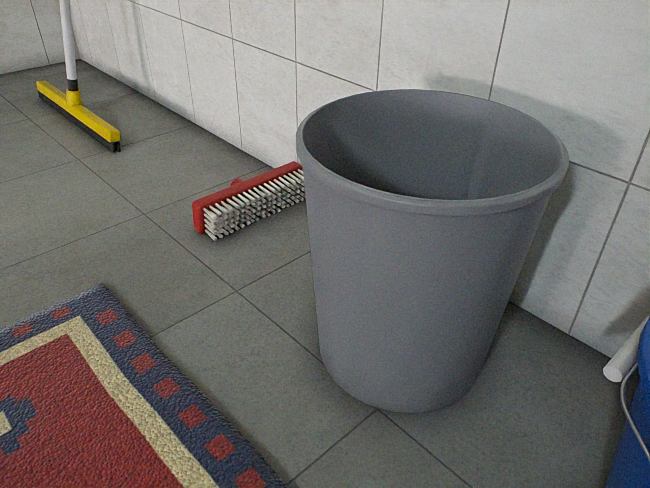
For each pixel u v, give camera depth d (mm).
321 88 950
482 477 590
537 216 513
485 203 450
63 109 1358
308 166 509
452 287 516
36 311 792
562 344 755
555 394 684
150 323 775
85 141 1260
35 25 1630
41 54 1675
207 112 1285
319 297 634
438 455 611
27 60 1656
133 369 692
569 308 752
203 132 1313
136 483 571
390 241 489
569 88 631
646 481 394
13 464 588
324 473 591
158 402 651
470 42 701
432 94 665
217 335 758
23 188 1080
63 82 1578
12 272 864
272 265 890
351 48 859
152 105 1448
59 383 676
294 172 1036
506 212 469
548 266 750
